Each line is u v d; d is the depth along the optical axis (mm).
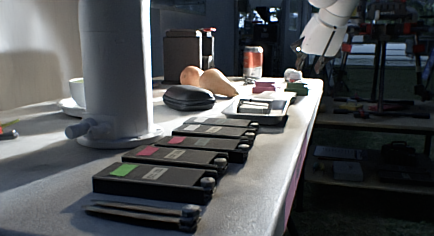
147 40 534
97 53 504
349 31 1775
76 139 568
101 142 515
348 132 3576
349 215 1949
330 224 1856
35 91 1093
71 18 1218
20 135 592
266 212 330
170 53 1198
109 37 497
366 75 9111
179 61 1197
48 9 1120
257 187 385
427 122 1779
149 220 316
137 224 309
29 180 405
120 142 515
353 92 6299
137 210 334
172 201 350
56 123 674
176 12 2003
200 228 302
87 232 297
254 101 757
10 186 389
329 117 1892
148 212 330
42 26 1102
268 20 6563
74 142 551
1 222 313
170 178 361
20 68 1035
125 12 496
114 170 383
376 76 2220
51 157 483
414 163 2114
